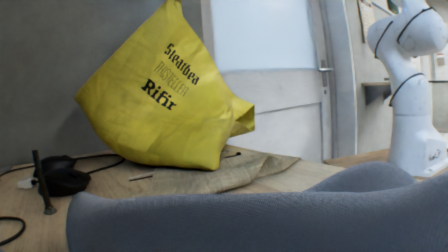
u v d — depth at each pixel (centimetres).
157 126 44.0
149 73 45.7
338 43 132.3
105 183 34.0
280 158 34.4
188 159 37.0
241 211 11.6
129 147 40.3
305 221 10.6
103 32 58.3
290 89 120.8
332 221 10.1
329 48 136.8
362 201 10.5
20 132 46.5
